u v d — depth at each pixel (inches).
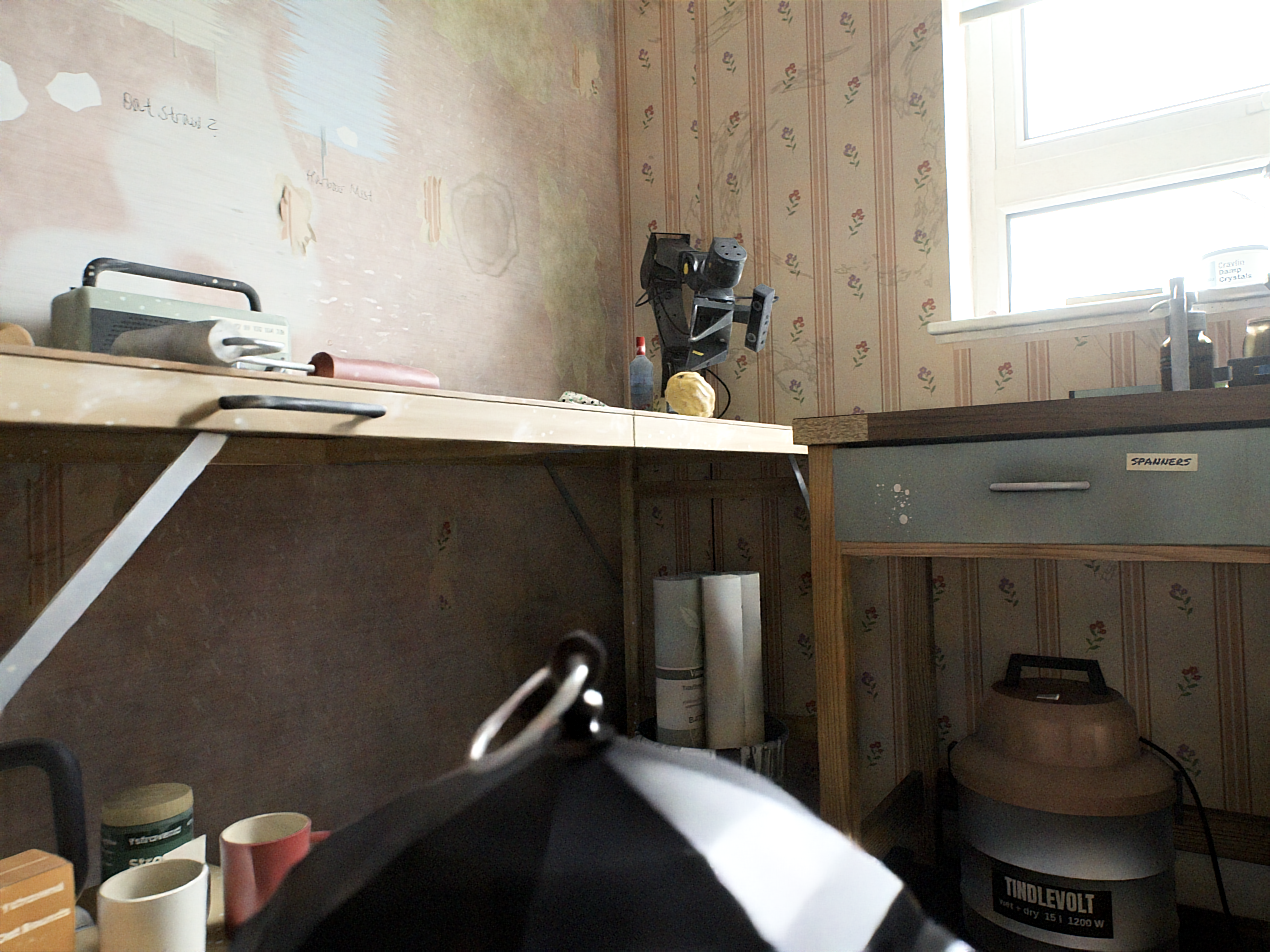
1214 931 53.99
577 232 76.41
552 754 10.31
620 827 9.17
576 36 77.30
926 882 61.21
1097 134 68.26
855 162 69.71
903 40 67.68
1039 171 69.82
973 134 72.50
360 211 56.69
